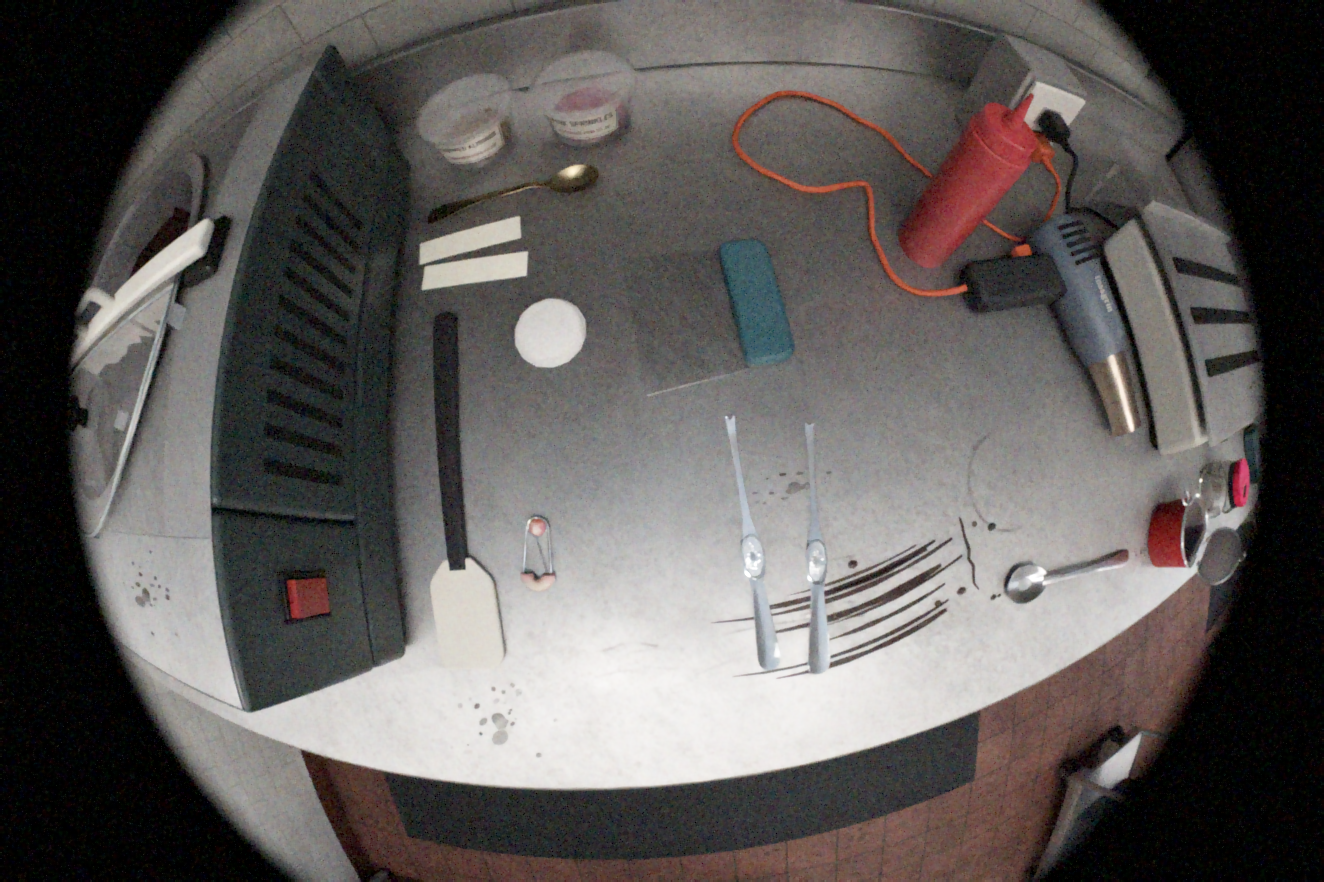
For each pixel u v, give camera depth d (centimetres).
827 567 34.8
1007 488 35.6
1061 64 29.5
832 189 41.4
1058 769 99.1
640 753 32.1
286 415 23.8
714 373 38.2
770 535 35.6
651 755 32.1
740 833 103.5
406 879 96.2
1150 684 101.2
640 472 36.8
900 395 37.6
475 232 41.7
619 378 38.4
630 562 35.4
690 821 104.9
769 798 106.0
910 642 33.3
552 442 37.4
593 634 34.3
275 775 80.6
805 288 39.7
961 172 28.6
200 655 14.8
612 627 34.4
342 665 24.1
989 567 34.3
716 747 32.1
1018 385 37.5
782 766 31.5
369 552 30.8
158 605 15.3
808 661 33.1
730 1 37.3
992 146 24.8
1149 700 99.2
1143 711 98.4
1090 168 43.8
